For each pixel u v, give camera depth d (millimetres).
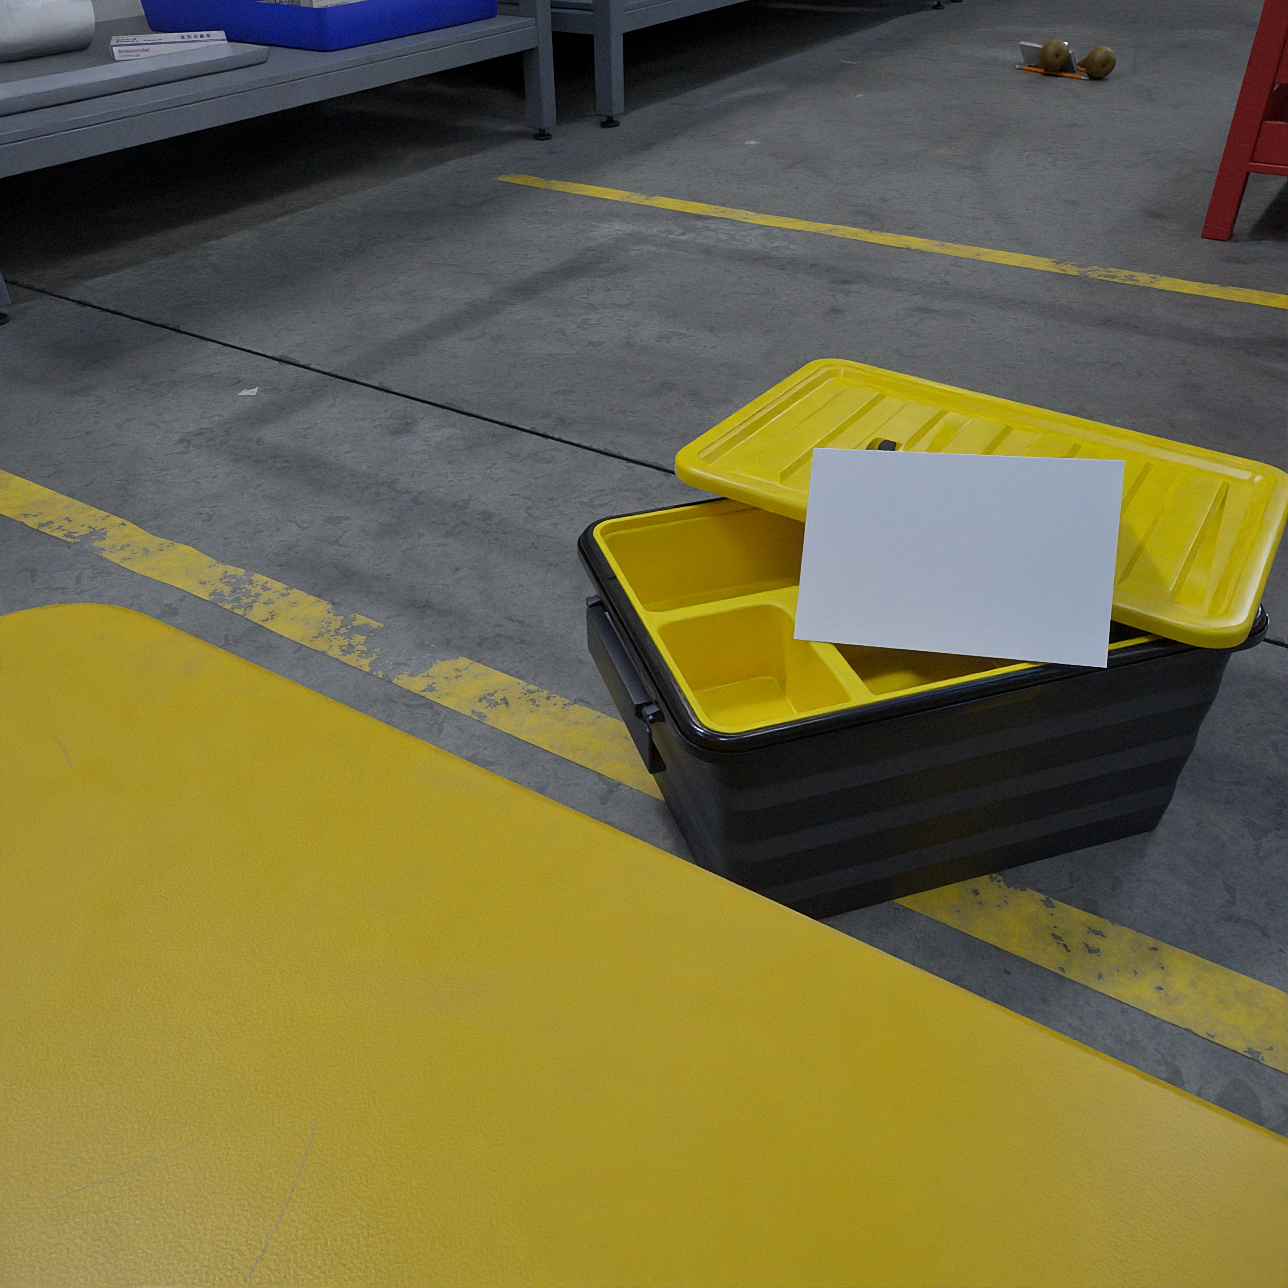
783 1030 273
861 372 843
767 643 650
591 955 292
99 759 355
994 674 569
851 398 807
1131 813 668
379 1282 228
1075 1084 261
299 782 345
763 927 298
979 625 583
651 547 709
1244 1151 248
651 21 2214
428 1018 277
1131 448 763
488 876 314
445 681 816
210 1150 251
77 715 372
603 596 642
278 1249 234
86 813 336
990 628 581
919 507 596
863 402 802
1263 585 613
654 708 581
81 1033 275
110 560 955
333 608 893
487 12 1998
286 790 342
